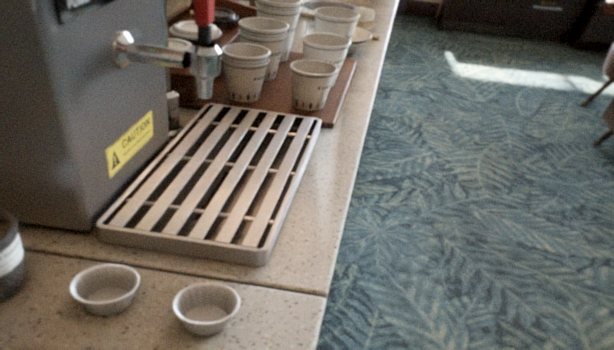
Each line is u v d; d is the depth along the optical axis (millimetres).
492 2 4346
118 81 627
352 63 1245
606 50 4346
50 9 477
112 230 636
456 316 1732
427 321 1702
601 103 3422
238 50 999
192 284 609
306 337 559
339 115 1031
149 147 765
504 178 2518
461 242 2067
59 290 586
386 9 1741
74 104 547
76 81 541
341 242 1999
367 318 1688
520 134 2943
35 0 461
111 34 587
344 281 1820
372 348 1590
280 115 945
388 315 1707
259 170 775
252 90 993
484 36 4497
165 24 779
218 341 545
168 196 699
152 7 670
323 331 1627
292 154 823
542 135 2955
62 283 595
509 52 4180
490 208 2289
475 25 4536
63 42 505
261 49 993
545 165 2662
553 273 1961
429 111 3106
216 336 550
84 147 587
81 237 662
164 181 773
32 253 632
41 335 535
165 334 547
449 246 2038
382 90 3318
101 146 624
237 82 975
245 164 785
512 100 3353
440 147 2731
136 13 633
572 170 2641
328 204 770
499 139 2868
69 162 578
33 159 582
